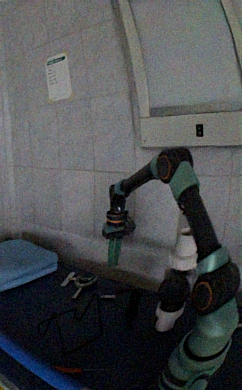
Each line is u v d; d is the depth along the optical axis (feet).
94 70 3.375
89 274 3.084
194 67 1.969
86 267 3.647
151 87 2.460
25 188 4.833
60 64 3.888
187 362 0.630
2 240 5.118
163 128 2.351
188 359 0.642
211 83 1.826
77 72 3.634
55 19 3.852
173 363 0.735
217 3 1.518
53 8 3.851
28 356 0.992
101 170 3.420
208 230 0.979
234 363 0.563
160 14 2.174
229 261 0.832
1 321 2.272
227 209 1.863
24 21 4.485
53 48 3.976
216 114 1.795
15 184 5.044
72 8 3.526
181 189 1.209
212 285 0.753
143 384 0.959
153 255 2.682
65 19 3.679
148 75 2.470
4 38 5.002
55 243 4.230
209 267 0.844
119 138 3.147
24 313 2.399
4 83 5.044
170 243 2.488
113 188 2.291
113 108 3.188
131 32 2.517
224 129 1.728
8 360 1.641
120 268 3.111
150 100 2.491
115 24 2.959
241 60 1.439
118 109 3.124
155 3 2.188
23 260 3.224
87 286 2.690
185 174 1.226
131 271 2.948
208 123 1.885
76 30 3.537
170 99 2.276
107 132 3.301
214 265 0.831
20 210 4.991
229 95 1.661
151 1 2.224
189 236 1.499
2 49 5.025
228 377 0.465
